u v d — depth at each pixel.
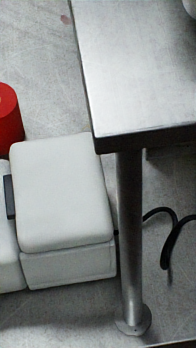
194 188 1.025
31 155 0.912
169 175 1.039
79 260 0.898
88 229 0.854
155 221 1.000
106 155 1.062
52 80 1.142
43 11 1.222
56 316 0.932
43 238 0.852
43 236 0.852
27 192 0.883
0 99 1.021
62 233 0.853
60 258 0.887
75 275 0.928
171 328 0.917
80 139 0.922
